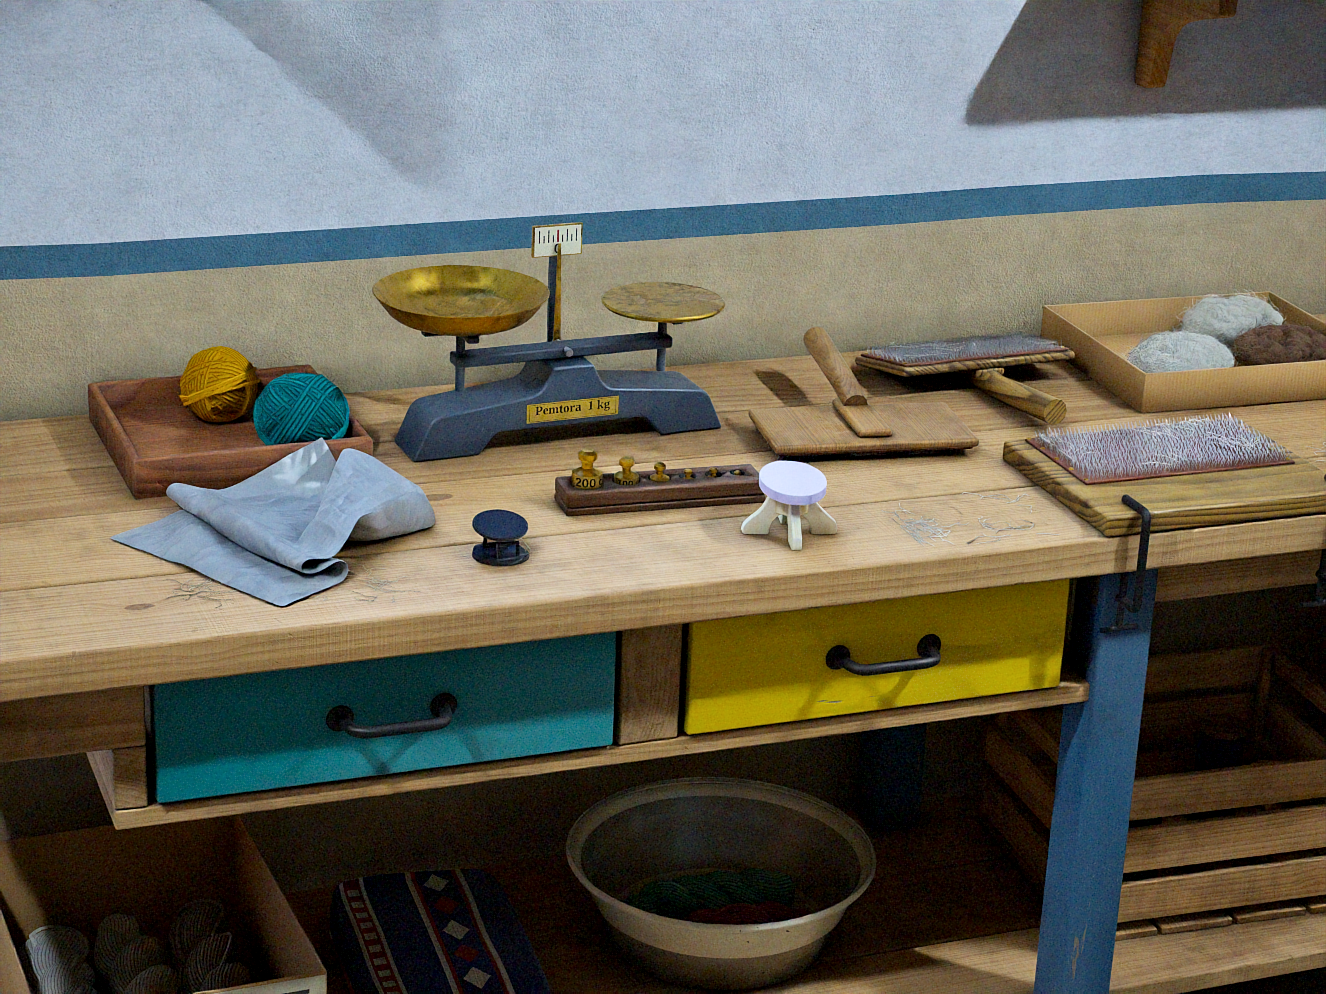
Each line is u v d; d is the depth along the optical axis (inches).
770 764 130.04
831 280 121.90
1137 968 117.96
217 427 109.07
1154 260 127.53
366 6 109.89
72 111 107.20
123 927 112.62
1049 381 119.83
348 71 110.60
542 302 105.80
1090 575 103.23
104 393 109.90
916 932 120.09
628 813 121.90
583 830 119.27
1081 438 109.23
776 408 112.36
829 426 110.58
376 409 112.88
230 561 96.60
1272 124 127.15
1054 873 111.80
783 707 102.46
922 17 118.84
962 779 134.42
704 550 100.11
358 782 97.46
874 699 103.80
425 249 114.53
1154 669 129.50
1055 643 105.89
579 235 108.98
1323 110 127.87
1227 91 125.62
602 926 119.50
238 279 112.07
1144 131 124.83
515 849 126.66
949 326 124.87
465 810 124.95
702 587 97.35
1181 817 130.42
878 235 121.94
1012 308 125.72
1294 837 120.96
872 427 109.63
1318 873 122.15
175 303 111.48
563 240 108.77
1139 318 126.05
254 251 111.89
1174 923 120.97
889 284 123.01
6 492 102.65
